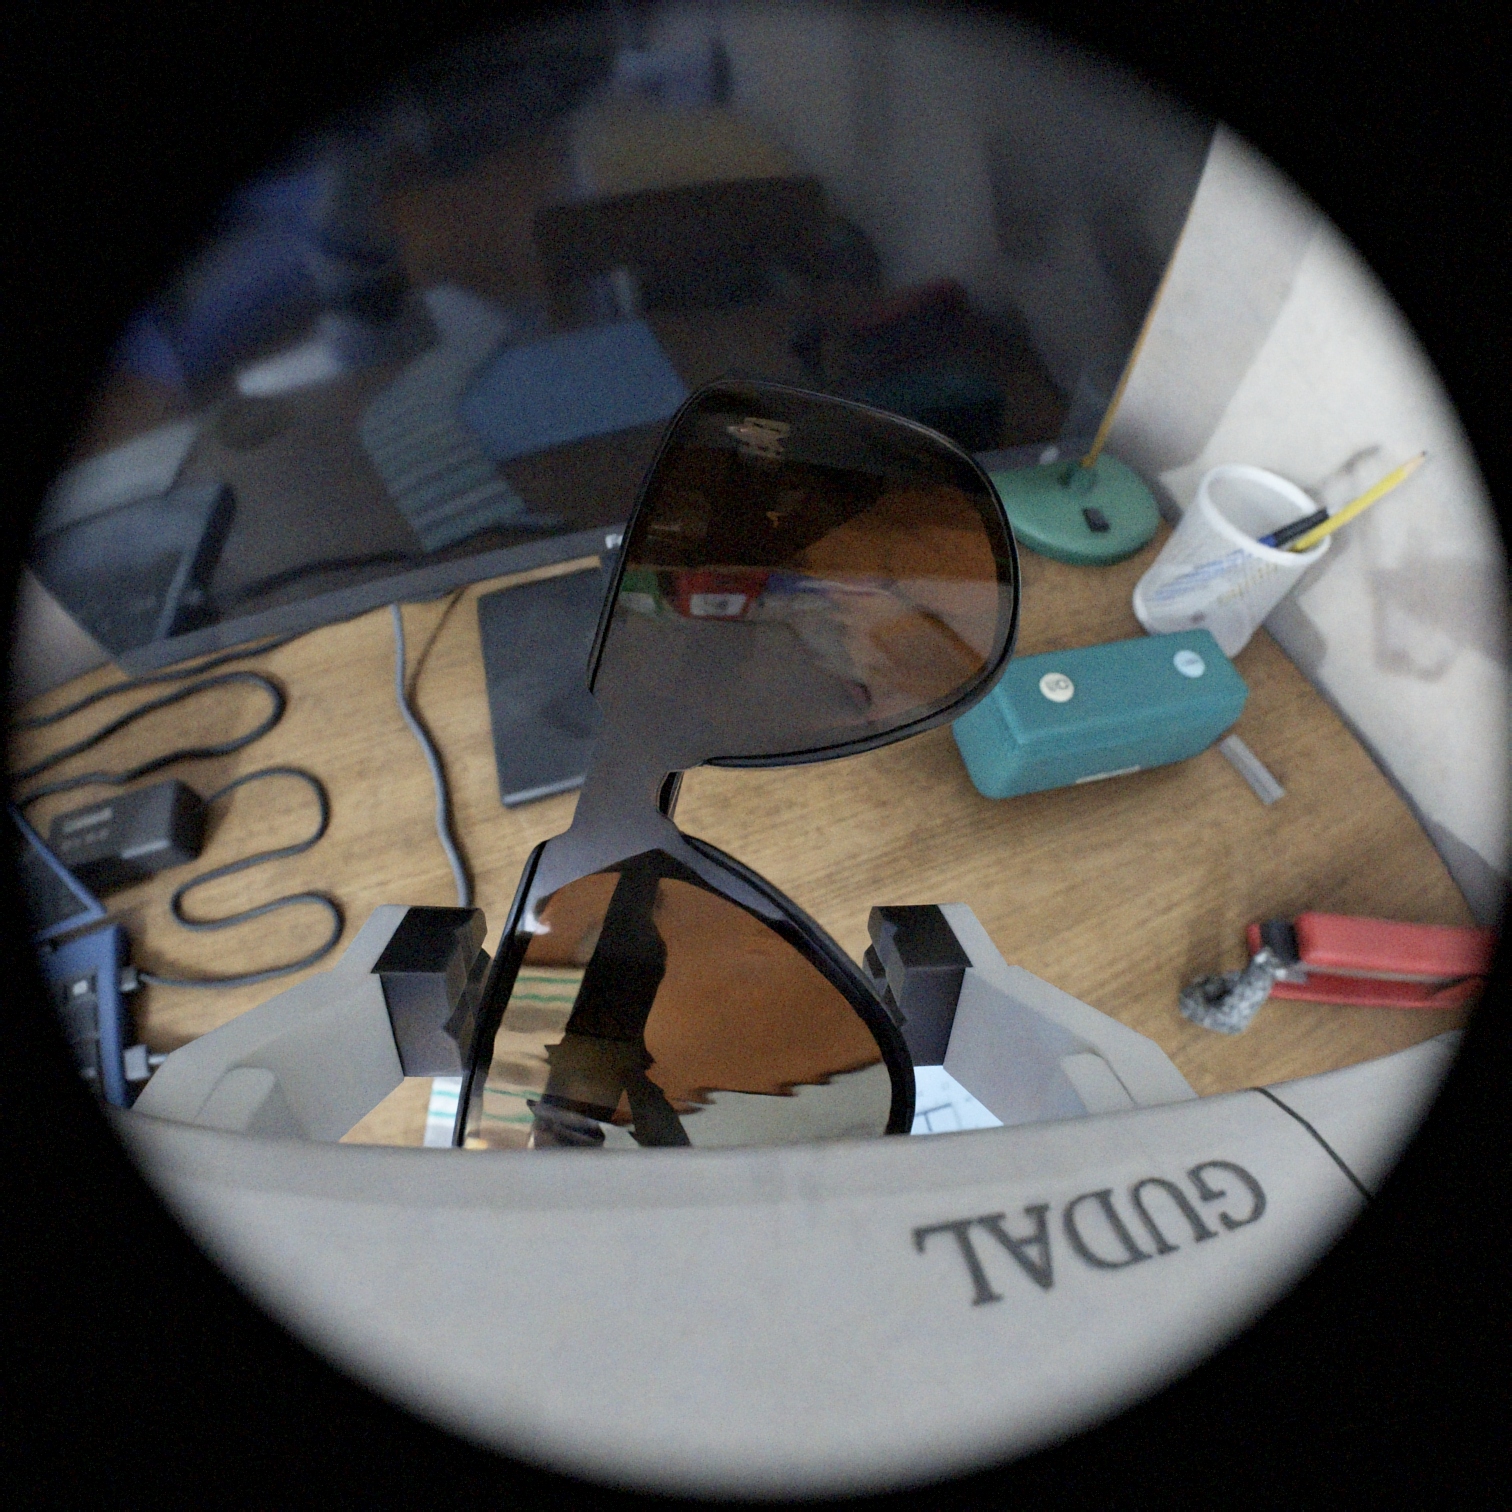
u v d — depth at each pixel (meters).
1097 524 0.455
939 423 0.326
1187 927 0.332
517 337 0.231
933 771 0.379
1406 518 0.339
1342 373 0.347
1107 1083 0.066
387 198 0.179
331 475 0.248
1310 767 0.383
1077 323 0.297
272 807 0.360
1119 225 0.259
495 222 0.197
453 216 0.191
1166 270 0.285
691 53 0.172
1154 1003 0.312
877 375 0.292
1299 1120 0.052
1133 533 0.461
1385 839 0.357
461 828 0.356
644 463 0.293
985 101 0.205
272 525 0.255
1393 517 0.347
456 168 0.180
